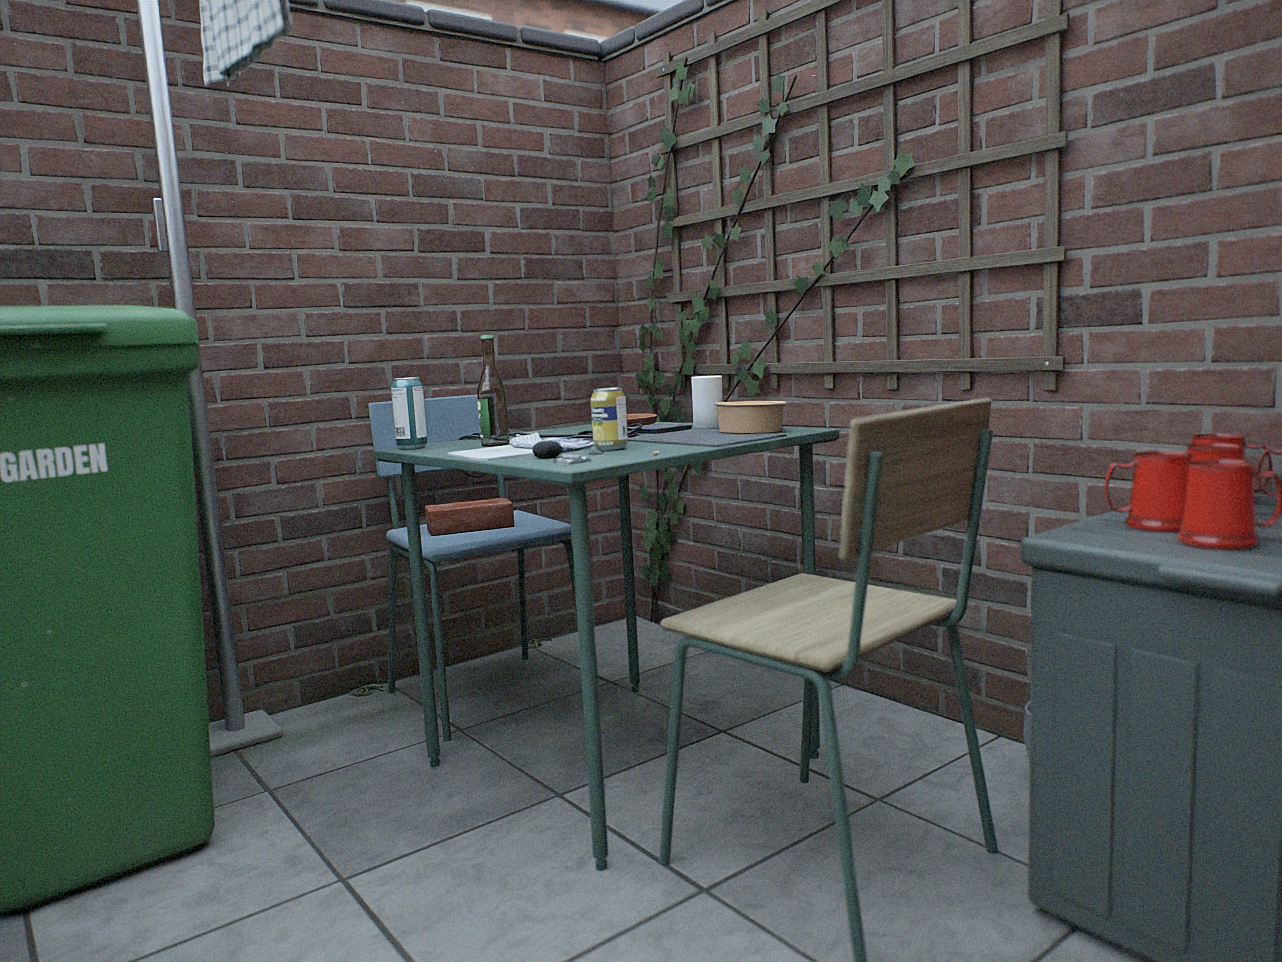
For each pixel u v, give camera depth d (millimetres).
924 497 1412
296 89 2361
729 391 2661
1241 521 1223
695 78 2606
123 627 1605
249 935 1503
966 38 1925
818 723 2017
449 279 2662
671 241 2753
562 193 2862
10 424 1453
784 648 1399
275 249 2366
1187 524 1264
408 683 2633
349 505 2539
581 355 2958
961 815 1761
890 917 1466
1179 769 1230
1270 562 1155
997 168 1924
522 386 2836
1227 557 1190
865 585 1311
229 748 2215
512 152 2749
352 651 2577
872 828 1731
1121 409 1789
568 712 2361
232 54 1572
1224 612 1165
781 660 1409
